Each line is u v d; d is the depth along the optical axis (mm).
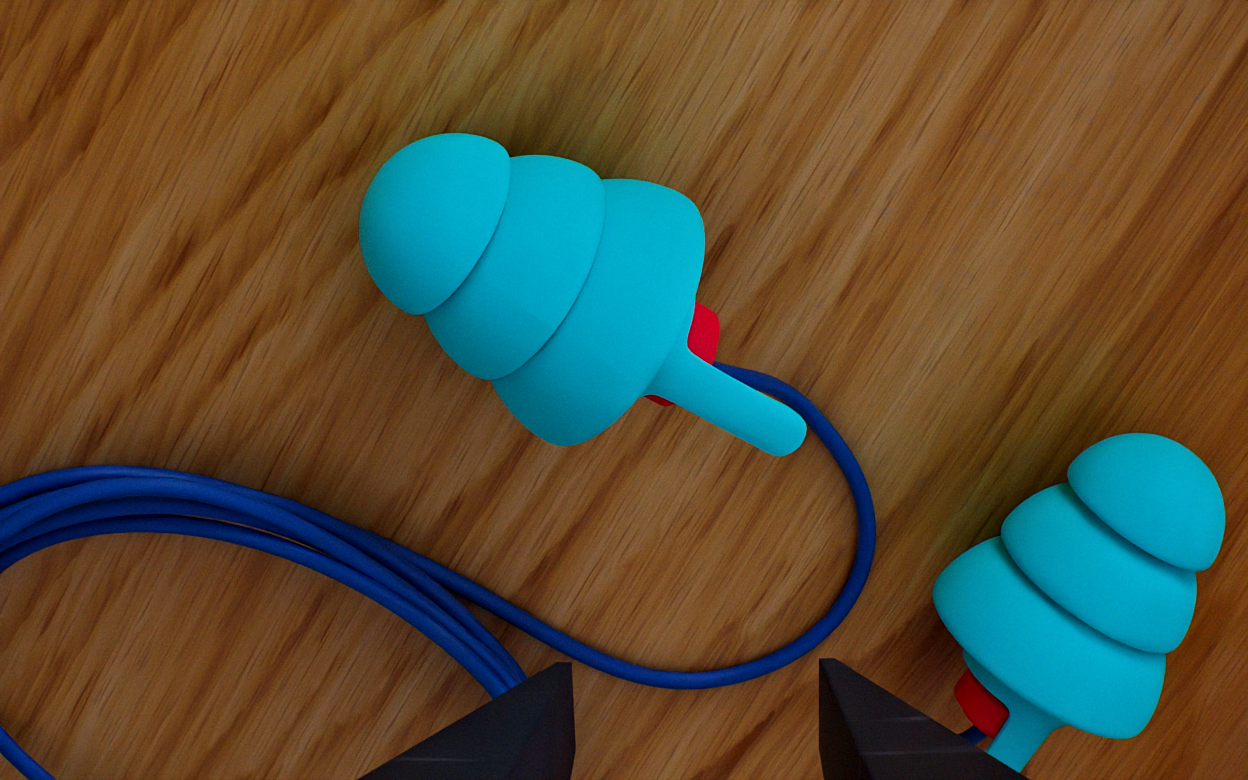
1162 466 312
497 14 288
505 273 275
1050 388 326
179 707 324
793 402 314
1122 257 319
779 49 297
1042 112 307
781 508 327
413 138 293
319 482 312
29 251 291
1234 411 334
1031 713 321
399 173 276
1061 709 312
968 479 331
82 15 279
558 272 275
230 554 314
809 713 344
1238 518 342
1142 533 309
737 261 309
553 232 275
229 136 289
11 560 305
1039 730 322
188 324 299
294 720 328
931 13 298
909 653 342
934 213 311
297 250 297
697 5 292
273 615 320
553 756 259
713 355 291
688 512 325
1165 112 311
